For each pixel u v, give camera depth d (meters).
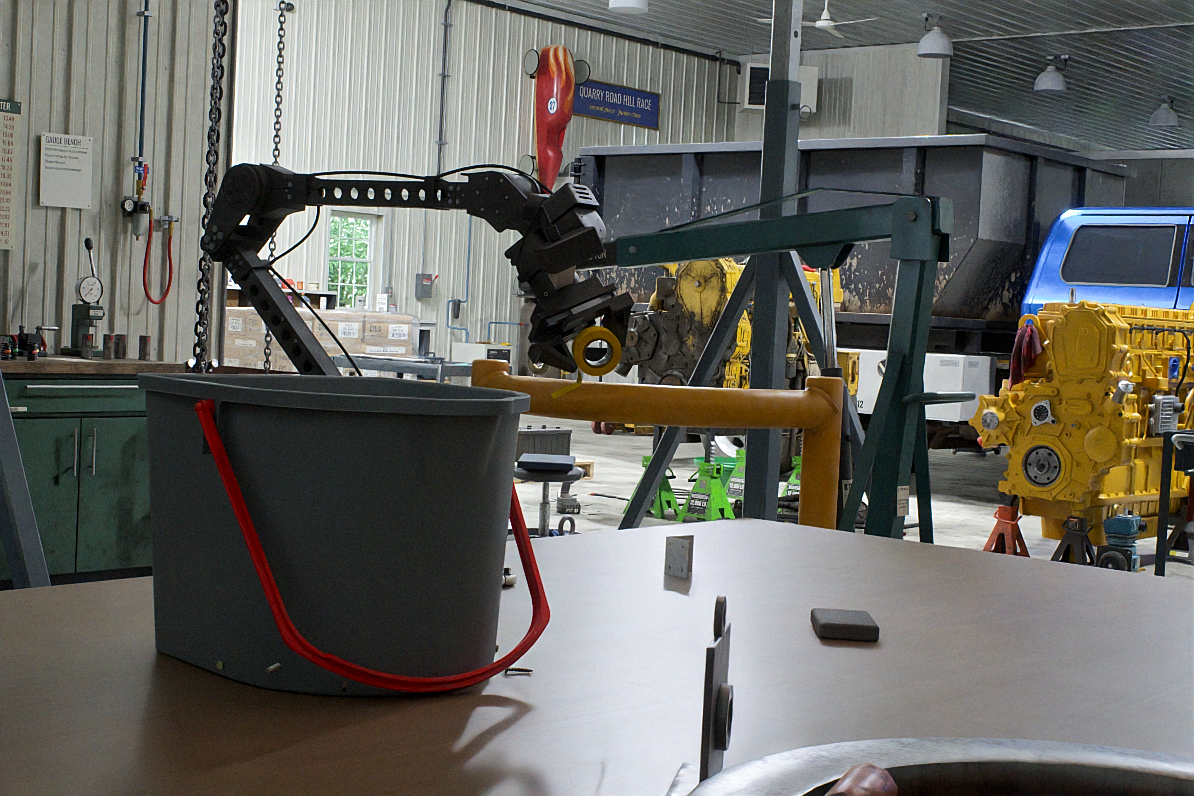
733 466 11.925
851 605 2.118
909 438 4.455
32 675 1.512
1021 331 8.737
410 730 1.386
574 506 10.112
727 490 11.106
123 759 1.257
